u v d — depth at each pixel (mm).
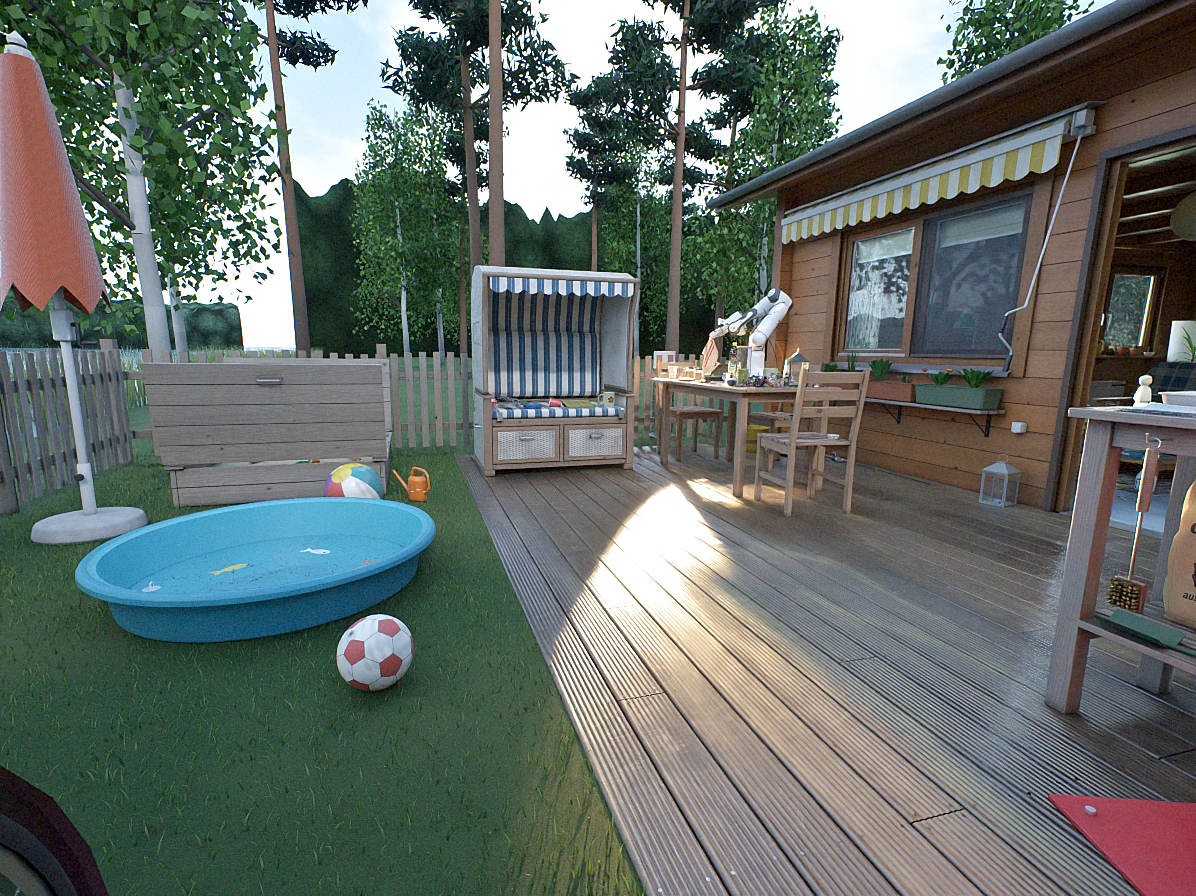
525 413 4553
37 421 3622
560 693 1695
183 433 3448
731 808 1283
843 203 5070
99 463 4292
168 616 1932
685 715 1602
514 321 5133
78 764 1406
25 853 602
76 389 3001
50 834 657
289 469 3724
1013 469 3814
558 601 2317
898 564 2761
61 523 2977
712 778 1371
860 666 1864
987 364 4123
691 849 1178
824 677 1798
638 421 6162
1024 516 3604
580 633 2051
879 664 1881
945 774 1400
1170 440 1397
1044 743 1522
